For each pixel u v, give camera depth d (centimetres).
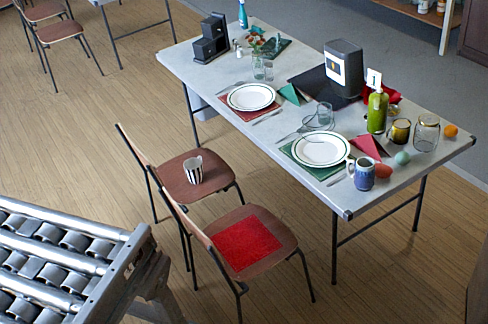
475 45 383.2
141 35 501.3
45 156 361.8
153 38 492.9
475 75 379.7
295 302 245.2
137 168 339.3
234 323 240.1
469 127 333.0
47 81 449.3
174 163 269.3
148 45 482.2
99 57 474.2
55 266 180.0
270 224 227.5
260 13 509.7
